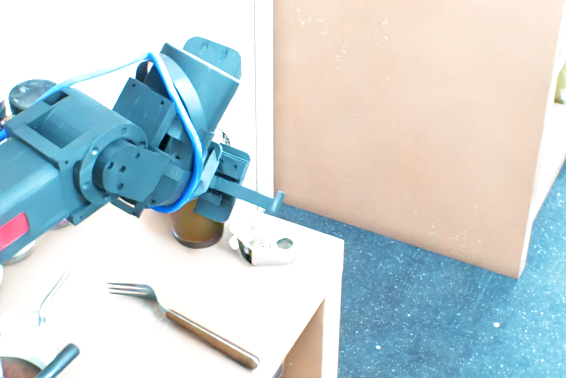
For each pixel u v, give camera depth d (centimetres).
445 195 271.6
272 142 285.7
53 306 138.3
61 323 136.4
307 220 291.3
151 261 143.8
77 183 83.1
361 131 271.6
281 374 151.7
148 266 143.1
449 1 241.9
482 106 253.1
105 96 209.8
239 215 149.8
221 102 90.0
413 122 263.6
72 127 83.4
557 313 269.1
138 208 90.5
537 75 242.8
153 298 138.7
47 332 124.7
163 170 87.6
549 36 236.5
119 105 89.6
